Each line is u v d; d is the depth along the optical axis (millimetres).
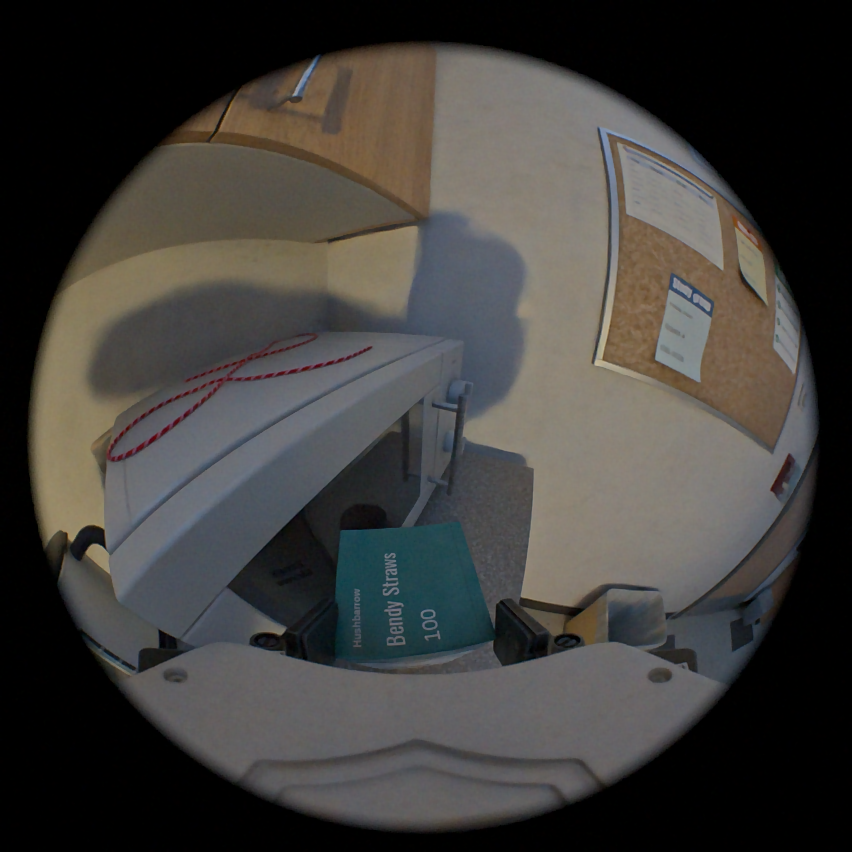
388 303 503
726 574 309
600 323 340
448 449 403
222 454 92
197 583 55
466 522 382
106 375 111
